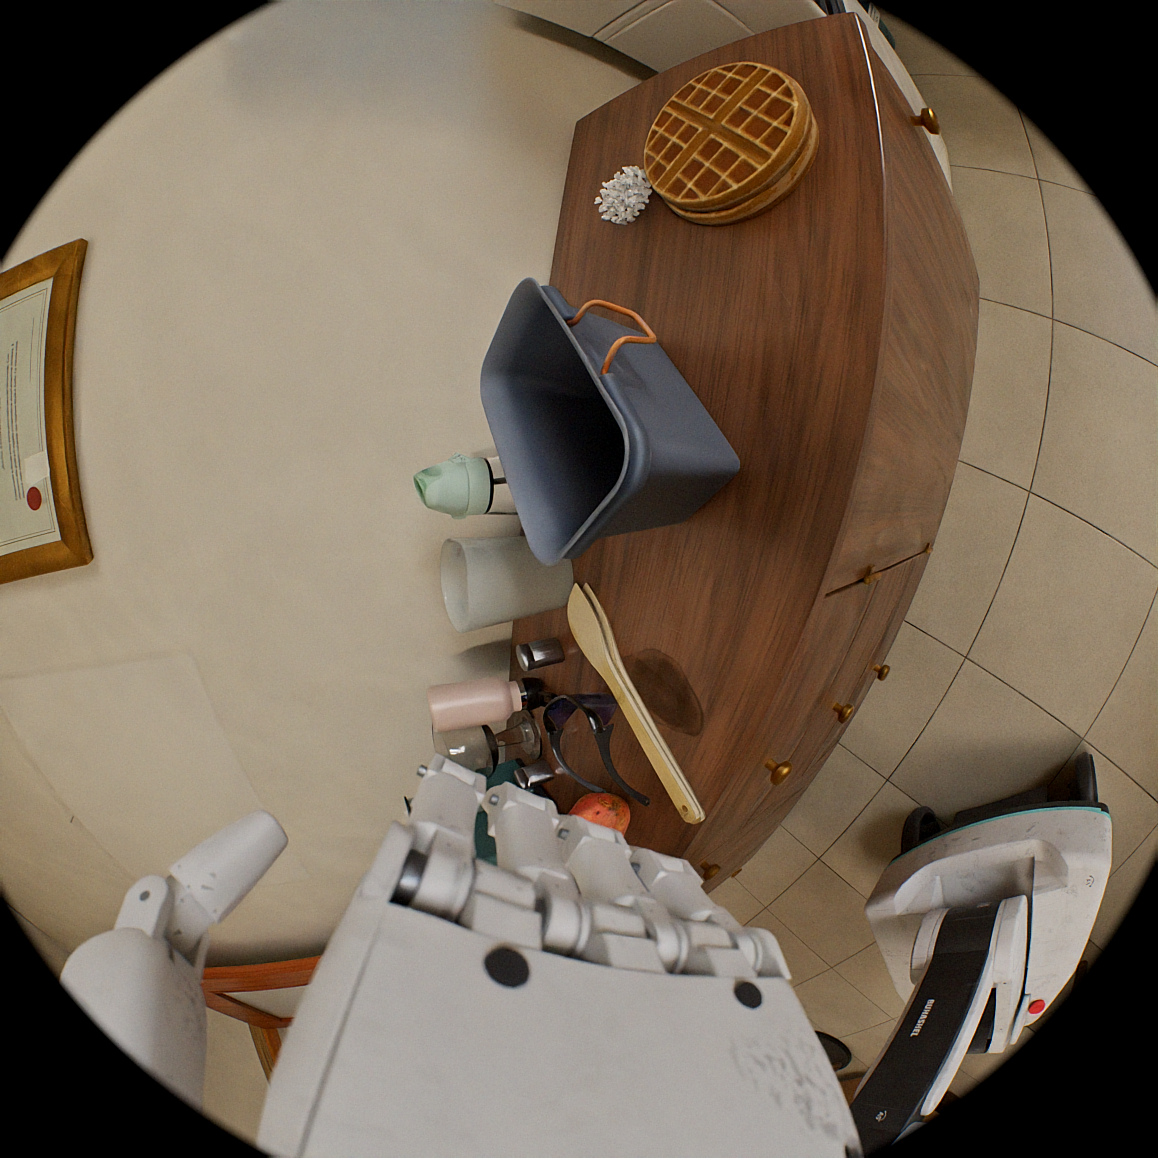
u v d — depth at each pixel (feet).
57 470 0.723
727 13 0.458
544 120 1.180
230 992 1.754
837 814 3.131
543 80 1.028
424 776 0.292
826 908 3.087
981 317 1.572
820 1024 2.700
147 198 0.511
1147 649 0.756
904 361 0.790
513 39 0.804
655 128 0.761
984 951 0.721
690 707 1.258
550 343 1.098
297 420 1.383
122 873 1.332
